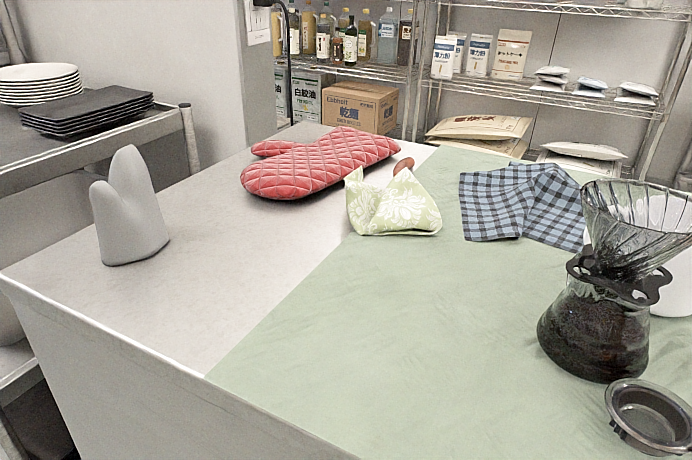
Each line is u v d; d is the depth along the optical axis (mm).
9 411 1090
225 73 918
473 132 2579
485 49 2538
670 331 435
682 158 2499
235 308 451
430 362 395
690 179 2390
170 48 956
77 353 488
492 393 369
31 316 503
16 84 887
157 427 476
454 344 414
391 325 434
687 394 373
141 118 940
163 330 423
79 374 513
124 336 416
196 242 550
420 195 578
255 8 871
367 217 590
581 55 2505
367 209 597
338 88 2948
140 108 922
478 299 469
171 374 398
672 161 2527
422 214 559
